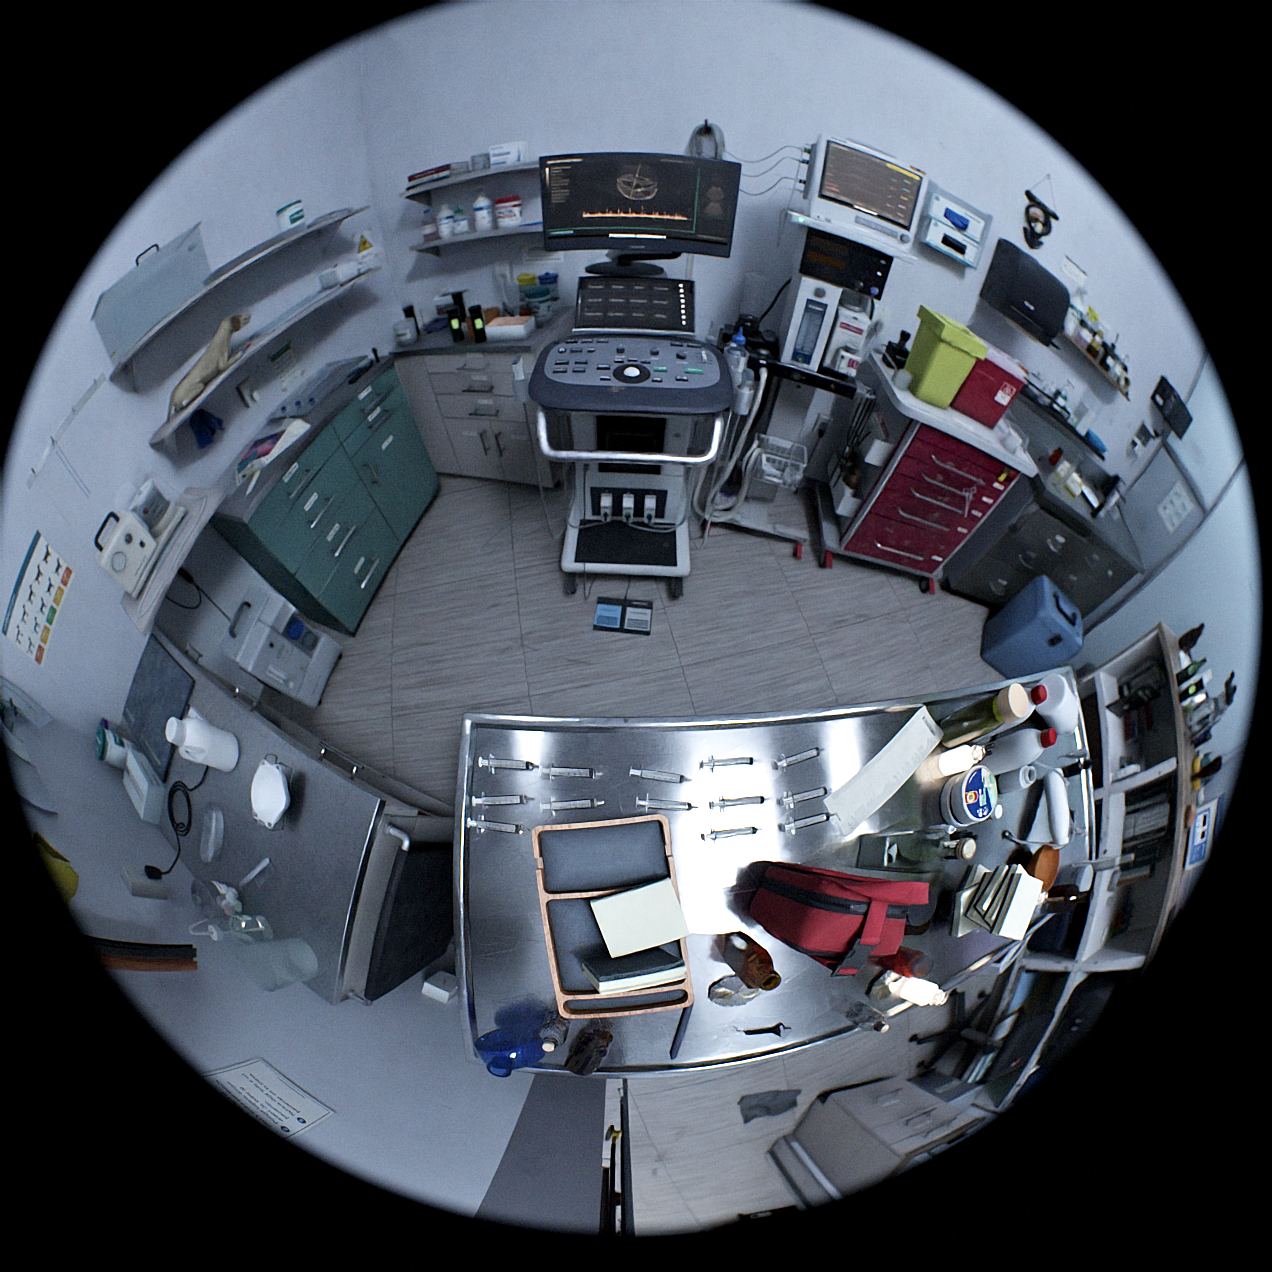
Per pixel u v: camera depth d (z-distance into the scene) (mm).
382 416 1365
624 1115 297
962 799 466
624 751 598
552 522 1949
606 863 499
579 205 713
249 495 883
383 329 1554
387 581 1783
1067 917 534
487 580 1790
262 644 1073
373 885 576
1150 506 760
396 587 1767
